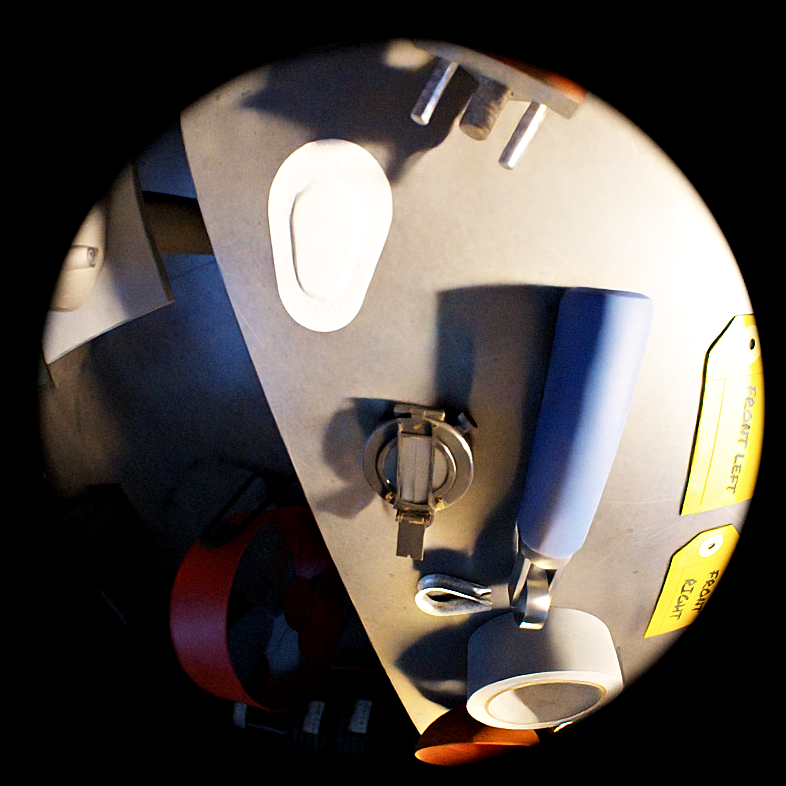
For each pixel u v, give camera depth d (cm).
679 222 10.9
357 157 12.1
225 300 108.7
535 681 16.9
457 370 15.0
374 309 14.5
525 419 15.3
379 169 12.2
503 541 18.5
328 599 128.7
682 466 14.8
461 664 24.5
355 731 129.2
